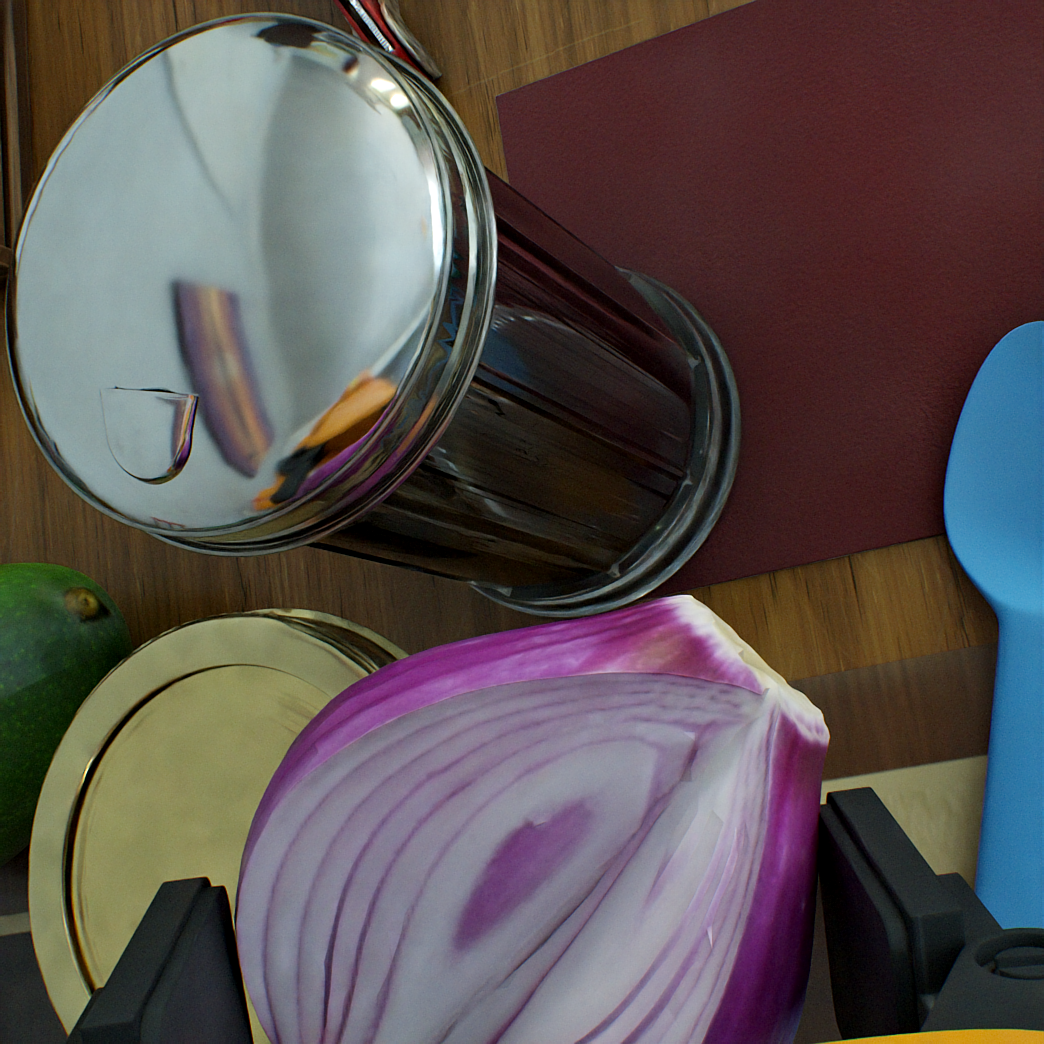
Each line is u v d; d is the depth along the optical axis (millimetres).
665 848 177
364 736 172
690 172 325
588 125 337
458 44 355
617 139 333
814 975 292
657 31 334
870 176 308
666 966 168
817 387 307
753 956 164
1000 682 275
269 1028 186
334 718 179
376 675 185
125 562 374
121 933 258
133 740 263
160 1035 150
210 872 252
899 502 297
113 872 260
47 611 326
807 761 176
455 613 335
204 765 256
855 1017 175
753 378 313
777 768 172
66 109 403
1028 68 298
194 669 258
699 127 325
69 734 267
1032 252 293
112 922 259
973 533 284
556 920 184
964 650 288
